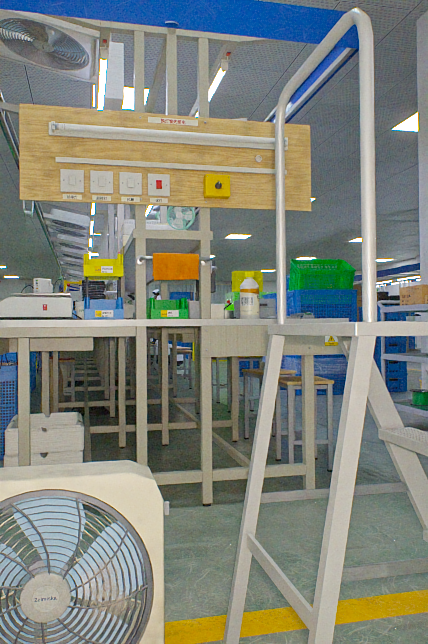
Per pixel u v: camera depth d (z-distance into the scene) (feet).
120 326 7.176
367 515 6.996
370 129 2.820
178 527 6.634
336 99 19.789
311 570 5.425
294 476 8.865
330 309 19.636
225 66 8.117
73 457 7.345
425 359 11.749
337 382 19.620
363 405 2.787
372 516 6.957
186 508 7.334
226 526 6.653
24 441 6.901
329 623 2.729
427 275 14.341
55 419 8.485
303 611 2.963
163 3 7.368
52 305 7.133
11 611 3.449
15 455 7.210
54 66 8.569
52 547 3.538
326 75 8.906
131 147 7.196
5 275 81.788
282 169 4.093
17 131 22.678
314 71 9.571
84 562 3.609
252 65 17.172
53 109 6.989
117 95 9.759
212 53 16.400
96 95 9.517
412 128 22.661
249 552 3.989
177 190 7.320
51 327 6.994
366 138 2.823
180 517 6.985
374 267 2.818
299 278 19.473
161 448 11.038
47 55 8.243
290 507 7.335
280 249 4.083
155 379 26.230
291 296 20.063
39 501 3.533
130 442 11.652
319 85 9.271
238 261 67.281
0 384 10.133
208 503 7.403
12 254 59.299
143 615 3.526
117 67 9.767
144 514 3.530
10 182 30.475
